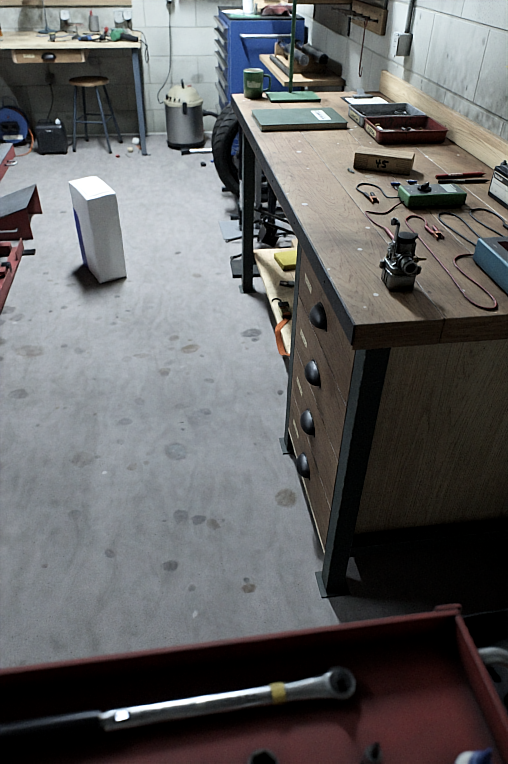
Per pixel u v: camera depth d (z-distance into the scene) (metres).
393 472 1.379
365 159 1.620
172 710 0.596
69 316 2.673
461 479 1.432
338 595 1.562
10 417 2.118
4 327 2.593
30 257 3.147
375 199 1.447
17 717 0.605
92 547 1.677
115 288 2.886
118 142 4.860
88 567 1.624
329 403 1.368
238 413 2.150
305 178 1.580
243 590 1.573
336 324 1.255
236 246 3.286
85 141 4.872
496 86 1.640
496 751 0.585
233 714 0.610
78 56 4.101
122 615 1.512
